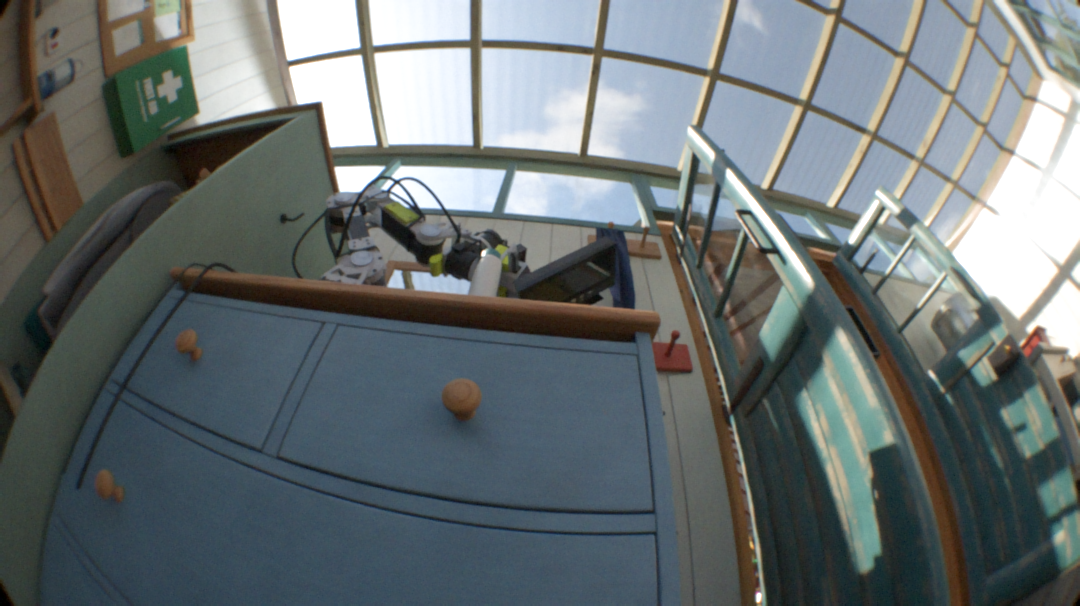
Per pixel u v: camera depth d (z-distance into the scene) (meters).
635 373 0.399
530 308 0.439
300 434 0.305
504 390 0.372
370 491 0.279
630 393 0.380
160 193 0.651
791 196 1.921
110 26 0.322
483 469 0.308
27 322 0.254
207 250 0.544
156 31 0.546
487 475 0.304
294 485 0.266
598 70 1.529
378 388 0.357
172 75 0.670
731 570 0.556
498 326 0.458
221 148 0.888
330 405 0.334
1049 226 0.722
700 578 0.550
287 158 0.765
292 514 0.245
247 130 0.856
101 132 0.491
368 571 0.225
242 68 1.116
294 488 0.264
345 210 0.706
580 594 0.231
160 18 0.531
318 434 0.309
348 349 0.389
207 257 0.547
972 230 1.597
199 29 0.760
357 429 0.320
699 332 1.129
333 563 0.223
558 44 1.499
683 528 0.633
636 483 0.306
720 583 0.538
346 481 0.282
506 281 0.657
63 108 0.281
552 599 0.227
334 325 0.415
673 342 0.917
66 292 0.341
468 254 0.702
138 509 0.183
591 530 0.274
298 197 0.850
